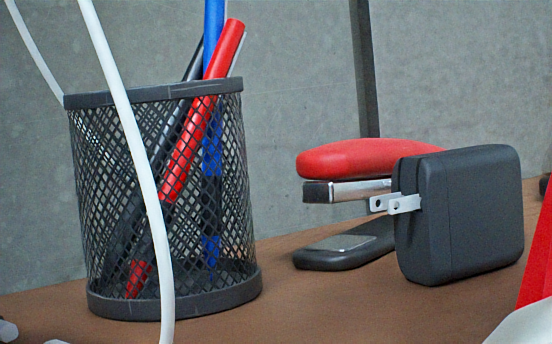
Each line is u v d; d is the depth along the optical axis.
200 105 0.350
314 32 0.554
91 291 0.373
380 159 0.436
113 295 0.358
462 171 0.364
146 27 0.485
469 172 0.367
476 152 0.373
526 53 0.679
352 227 0.523
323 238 0.498
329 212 0.569
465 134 0.641
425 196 0.358
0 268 0.442
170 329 0.237
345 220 0.577
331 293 0.375
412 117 0.608
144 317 0.352
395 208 0.378
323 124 0.562
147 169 0.226
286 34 0.542
